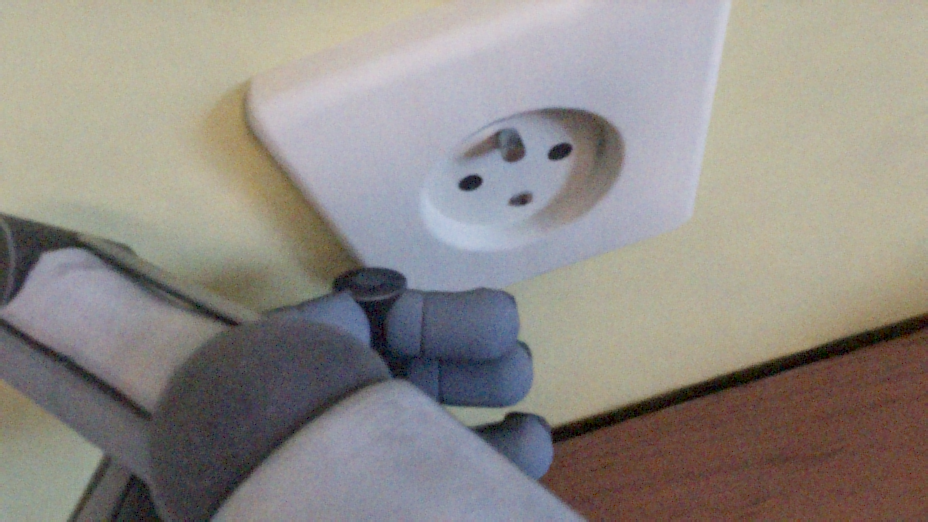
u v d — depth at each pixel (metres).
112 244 0.071
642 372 0.264
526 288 0.174
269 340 0.051
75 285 0.063
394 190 0.110
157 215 0.114
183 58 0.089
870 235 0.201
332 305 0.106
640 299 0.199
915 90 0.139
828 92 0.132
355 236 0.119
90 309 0.061
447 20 0.090
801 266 0.208
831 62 0.124
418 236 0.124
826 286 0.230
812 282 0.223
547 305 0.186
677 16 0.093
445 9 0.091
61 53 0.084
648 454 0.278
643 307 0.205
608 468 0.279
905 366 0.271
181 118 0.097
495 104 0.099
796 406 0.273
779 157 0.149
